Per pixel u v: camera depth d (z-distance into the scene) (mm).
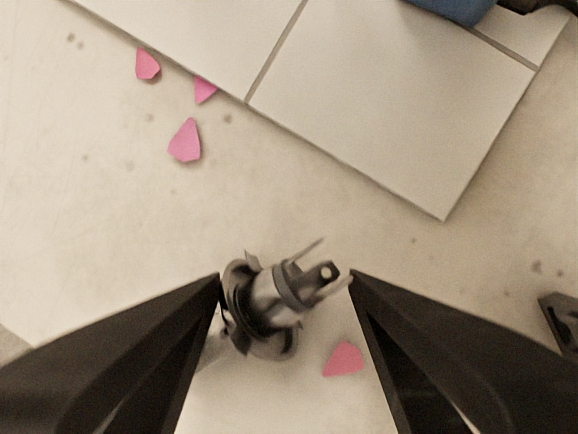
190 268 141
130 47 139
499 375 51
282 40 132
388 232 140
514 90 132
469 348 60
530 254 139
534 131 138
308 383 142
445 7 120
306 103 133
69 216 141
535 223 139
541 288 140
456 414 79
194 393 143
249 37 132
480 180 139
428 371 66
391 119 133
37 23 139
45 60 139
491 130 132
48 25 139
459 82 132
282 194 140
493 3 114
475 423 52
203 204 140
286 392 142
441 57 132
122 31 137
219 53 133
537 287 140
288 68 133
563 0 125
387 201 140
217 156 140
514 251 140
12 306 142
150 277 141
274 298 106
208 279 109
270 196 140
